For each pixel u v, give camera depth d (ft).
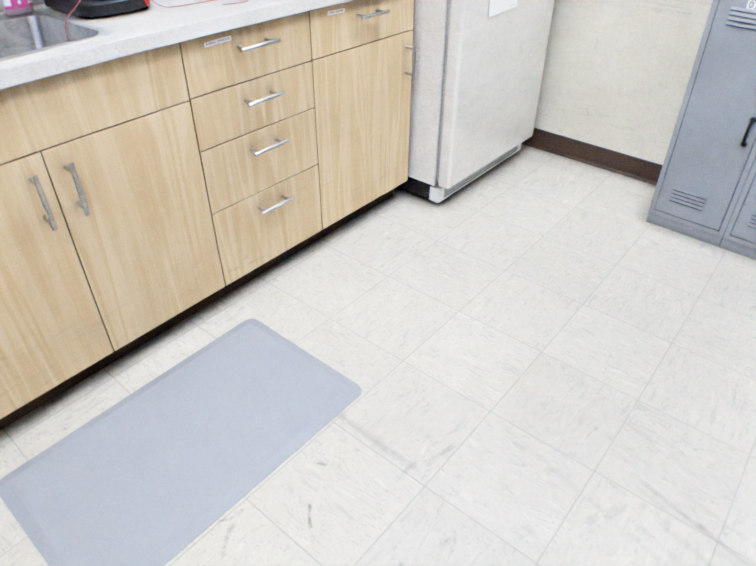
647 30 7.772
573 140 9.254
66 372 4.958
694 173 7.065
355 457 4.769
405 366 5.615
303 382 5.401
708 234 7.331
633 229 7.652
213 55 4.861
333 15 5.735
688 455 4.761
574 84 8.817
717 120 6.608
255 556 4.080
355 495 4.484
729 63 6.250
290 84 5.666
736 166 6.703
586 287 6.628
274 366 5.567
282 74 5.536
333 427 5.019
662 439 4.898
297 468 4.681
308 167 6.351
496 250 7.236
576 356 5.722
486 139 8.041
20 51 4.874
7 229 4.094
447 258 7.092
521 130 8.826
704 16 7.240
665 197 7.450
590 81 8.632
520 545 4.148
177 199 5.169
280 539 4.187
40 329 4.608
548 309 6.310
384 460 4.746
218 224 5.666
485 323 6.124
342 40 5.974
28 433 4.928
